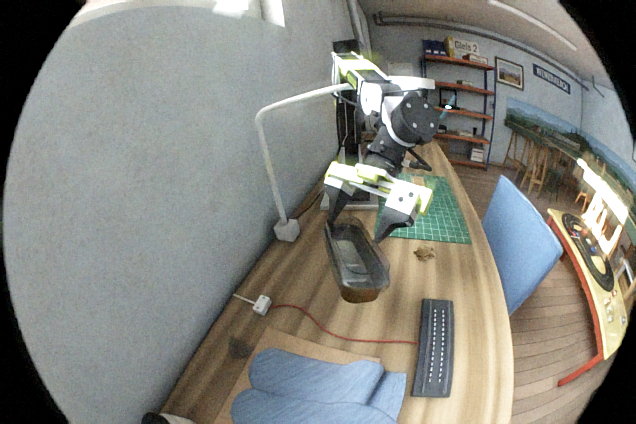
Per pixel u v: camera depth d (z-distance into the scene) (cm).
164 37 16.2
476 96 215.9
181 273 31.5
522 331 69.3
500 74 167.8
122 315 18.3
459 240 47.4
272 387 25.6
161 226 27.1
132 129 18.6
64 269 9.0
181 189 30.4
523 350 59.5
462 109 224.0
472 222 52.5
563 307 60.1
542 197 170.7
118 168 17.9
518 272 38.2
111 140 15.5
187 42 21.2
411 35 197.7
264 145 41.5
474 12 95.9
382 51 233.6
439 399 19.9
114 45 8.1
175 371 26.4
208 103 31.9
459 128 263.1
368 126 164.5
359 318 36.3
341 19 97.6
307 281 45.7
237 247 47.0
